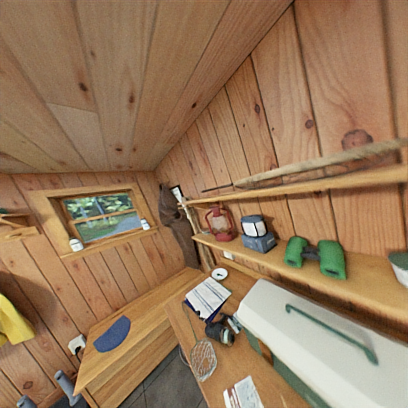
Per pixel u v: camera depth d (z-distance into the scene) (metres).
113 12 0.237
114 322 0.933
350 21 0.231
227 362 0.377
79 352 0.902
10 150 0.574
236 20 0.283
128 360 0.757
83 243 1.003
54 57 0.285
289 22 0.286
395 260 0.232
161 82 0.394
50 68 0.303
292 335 0.300
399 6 0.197
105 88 0.378
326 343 0.274
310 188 0.221
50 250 0.866
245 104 0.420
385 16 0.208
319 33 0.261
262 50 0.338
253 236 0.440
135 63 0.328
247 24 0.294
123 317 0.963
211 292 0.651
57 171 0.905
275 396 0.301
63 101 0.392
